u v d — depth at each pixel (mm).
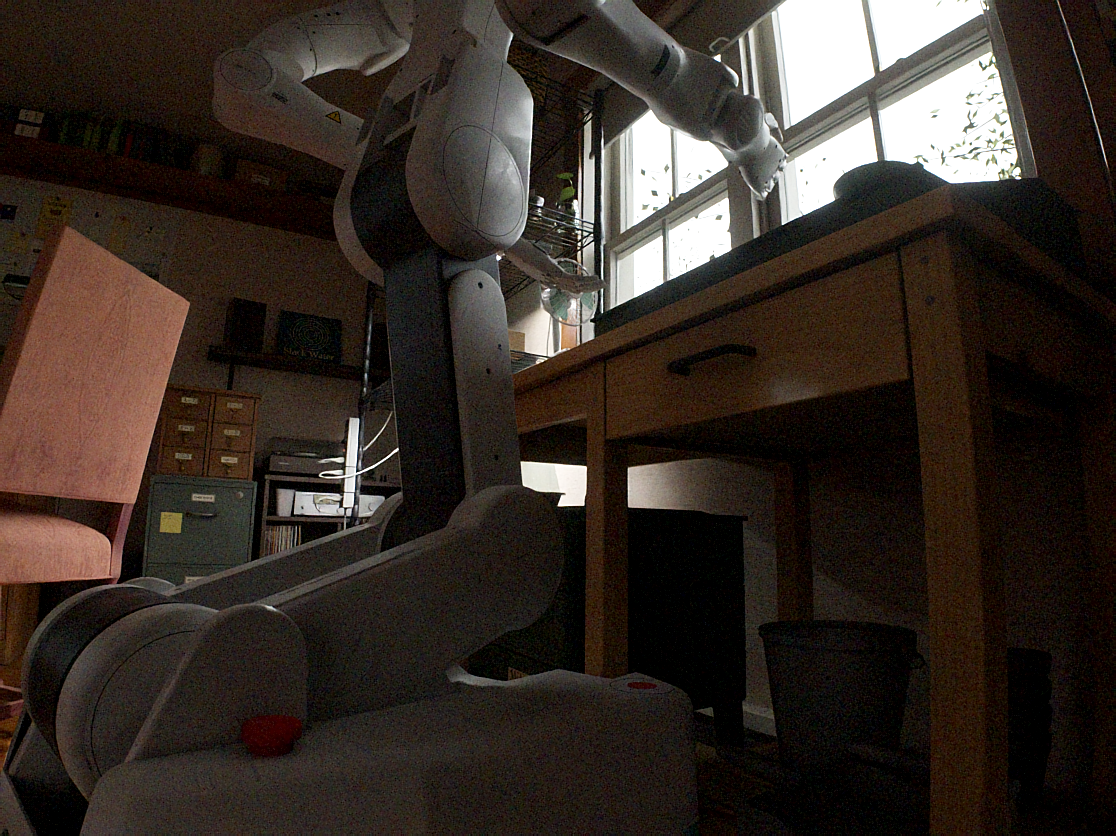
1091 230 788
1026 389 663
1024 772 643
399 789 401
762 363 644
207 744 395
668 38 719
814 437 894
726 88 818
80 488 1230
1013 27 889
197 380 2975
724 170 1586
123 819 326
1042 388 691
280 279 3250
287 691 444
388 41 982
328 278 3385
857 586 1076
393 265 751
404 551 577
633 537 991
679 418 744
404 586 565
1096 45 474
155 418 1438
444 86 720
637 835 516
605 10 620
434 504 712
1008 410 600
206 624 409
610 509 862
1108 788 607
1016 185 649
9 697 1333
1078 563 782
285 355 3129
